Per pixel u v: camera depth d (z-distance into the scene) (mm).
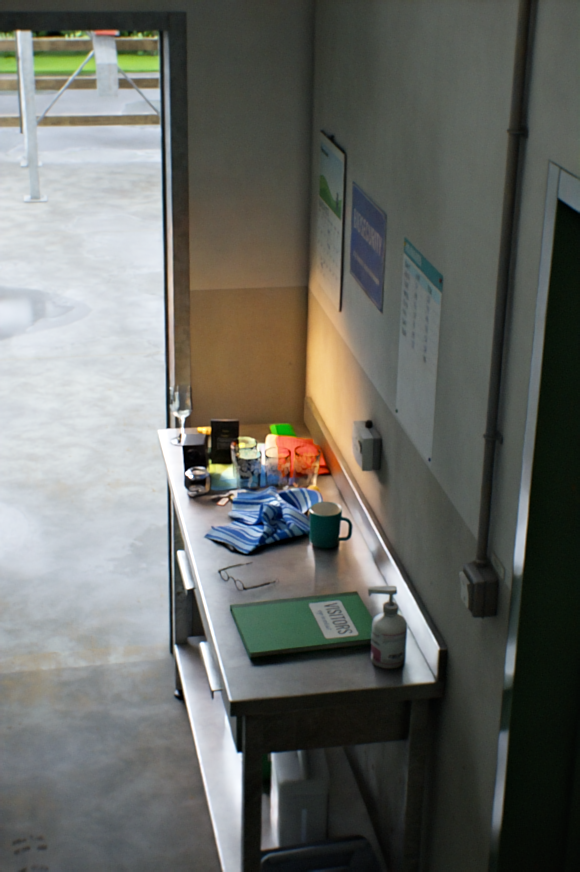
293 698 3000
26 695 4583
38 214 10030
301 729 3112
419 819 3216
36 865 3853
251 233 4181
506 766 2690
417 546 3218
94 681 4661
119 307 8185
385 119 3284
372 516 3589
